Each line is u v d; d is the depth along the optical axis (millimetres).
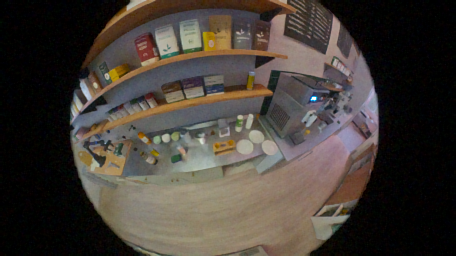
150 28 274
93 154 453
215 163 729
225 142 760
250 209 1023
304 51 555
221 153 783
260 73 697
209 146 847
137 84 493
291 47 531
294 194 1066
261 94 631
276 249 486
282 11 228
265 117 1107
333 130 880
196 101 574
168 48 316
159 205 998
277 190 1171
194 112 851
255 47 417
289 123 698
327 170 1183
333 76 832
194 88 549
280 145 815
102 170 515
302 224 669
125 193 971
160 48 301
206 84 549
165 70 507
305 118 609
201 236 741
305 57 605
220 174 1055
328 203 655
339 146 1488
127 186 1085
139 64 404
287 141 841
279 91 737
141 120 730
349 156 1187
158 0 104
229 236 751
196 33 302
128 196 951
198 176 946
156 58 336
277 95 778
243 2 221
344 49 415
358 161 761
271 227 778
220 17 280
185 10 260
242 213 991
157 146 842
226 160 746
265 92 645
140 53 276
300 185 1146
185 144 865
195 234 755
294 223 728
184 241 647
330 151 1463
